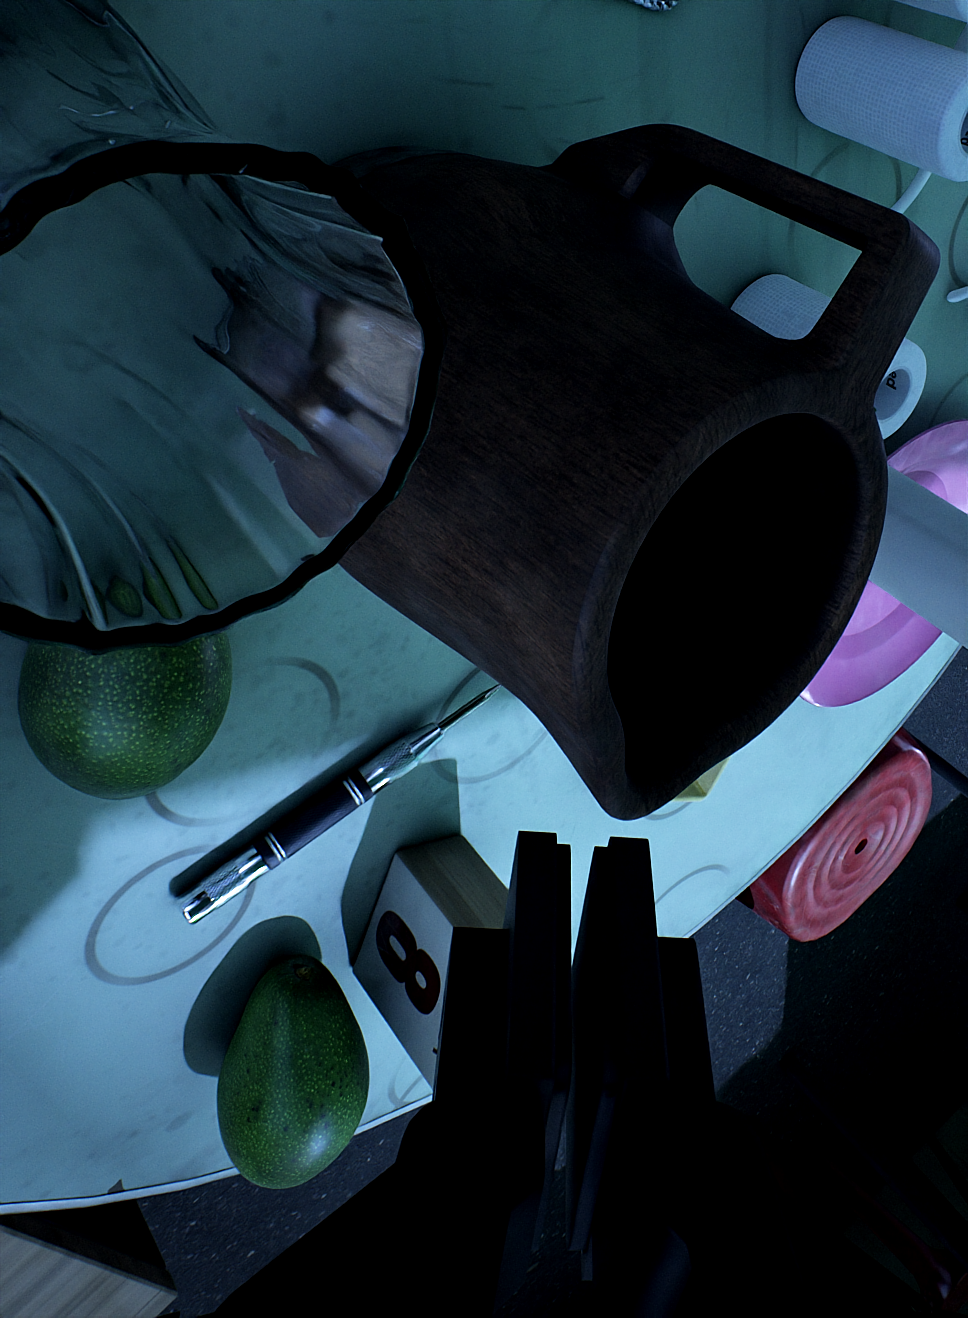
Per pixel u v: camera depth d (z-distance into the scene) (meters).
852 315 0.296
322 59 0.358
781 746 0.723
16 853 0.405
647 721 0.321
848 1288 0.126
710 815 0.702
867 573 0.339
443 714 0.514
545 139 0.423
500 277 0.309
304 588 0.437
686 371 0.281
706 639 0.347
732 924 2.496
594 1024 0.148
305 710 0.462
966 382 0.685
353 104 0.371
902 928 3.164
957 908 3.386
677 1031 0.152
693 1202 0.126
